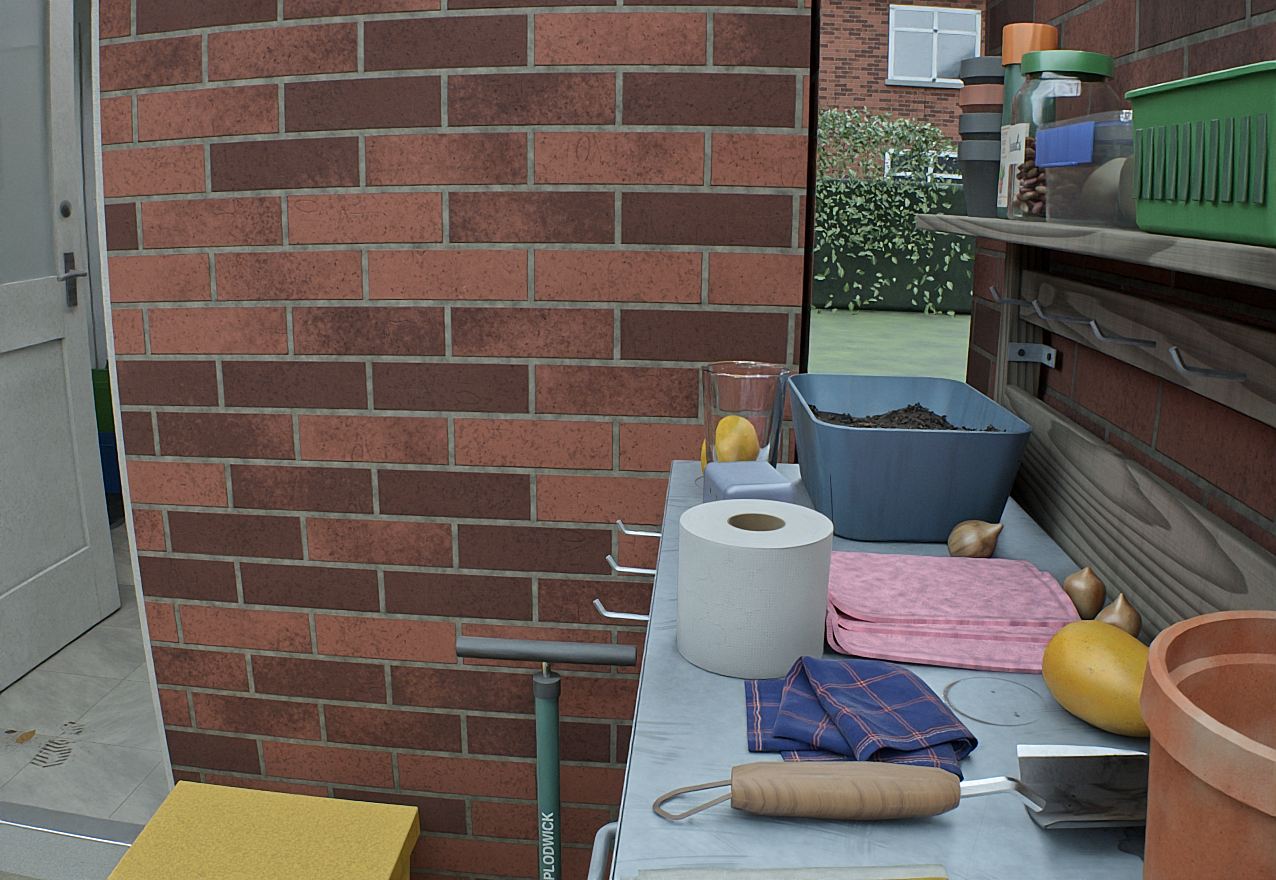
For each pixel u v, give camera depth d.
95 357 4.526
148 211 1.290
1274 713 0.413
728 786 0.557
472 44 1.199
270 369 1.334
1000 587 0.805
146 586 1.441
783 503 0.756
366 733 1.469
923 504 0.941
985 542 0.888
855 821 0.522
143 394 1.361
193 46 1.226
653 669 0.701
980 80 0.990
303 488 1.375
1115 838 0.494
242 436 1.363
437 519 1.368
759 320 1.259
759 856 0.494
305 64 1.222
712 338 1.270
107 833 1.782
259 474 1.375
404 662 1.431
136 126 1.261
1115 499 0.819
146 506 1.406
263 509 1.389
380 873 1.285
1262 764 0.302
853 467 0.931
